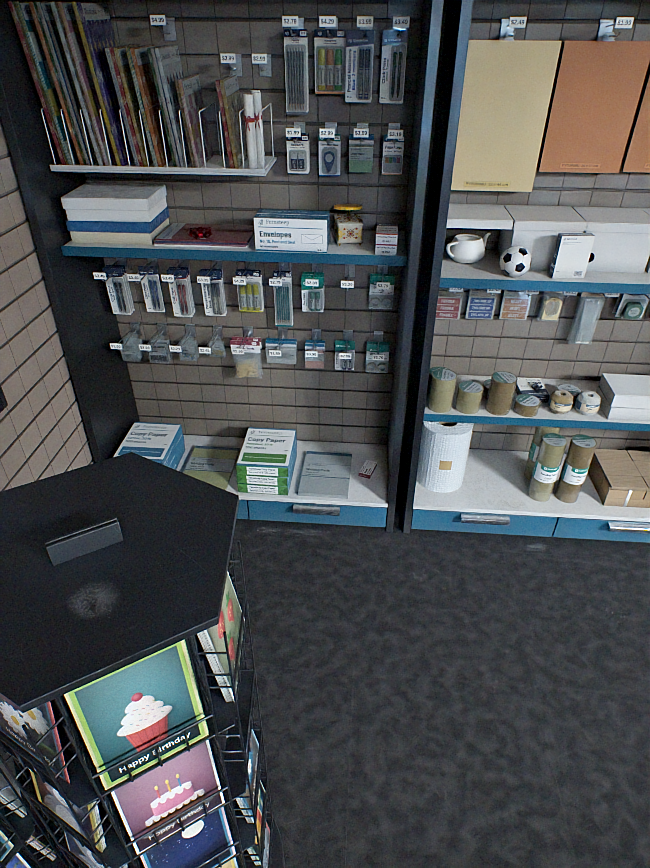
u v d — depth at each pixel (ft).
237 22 6.074
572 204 6.855
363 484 8.324
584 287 6.319
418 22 5.989
